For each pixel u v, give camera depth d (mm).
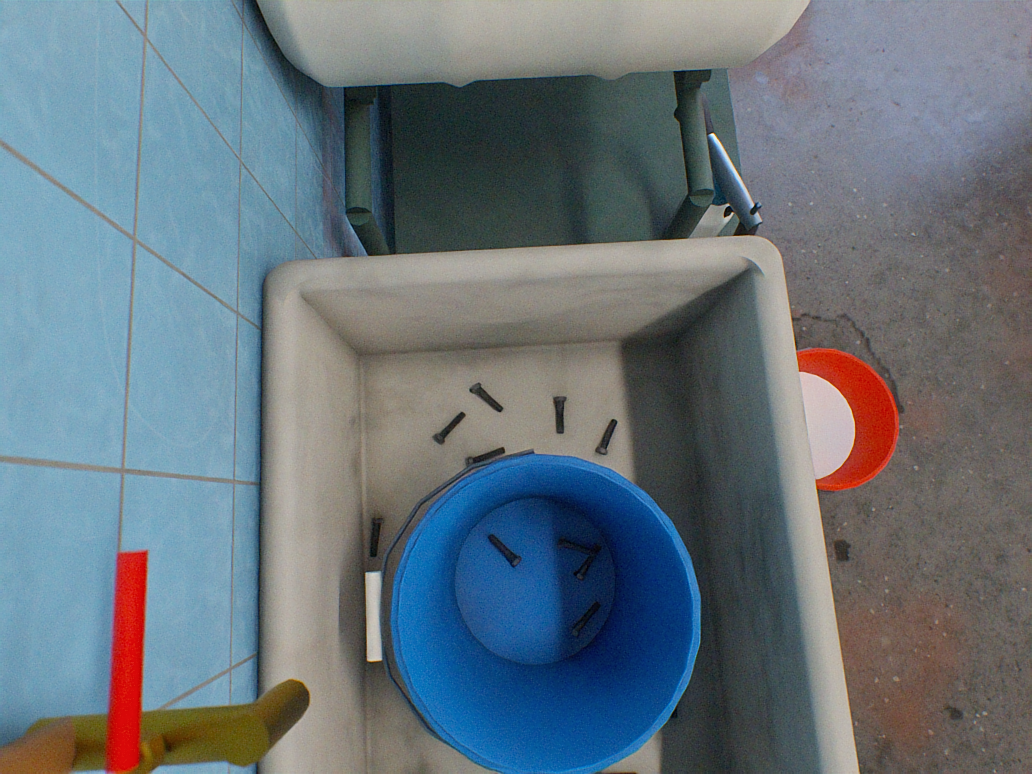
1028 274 1516
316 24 607
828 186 1552
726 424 694
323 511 635
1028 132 1586
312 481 605
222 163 528
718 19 631
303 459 582
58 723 268
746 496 648
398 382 836
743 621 678
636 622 681
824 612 539
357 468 790
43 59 320
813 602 540
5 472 280
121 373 370
